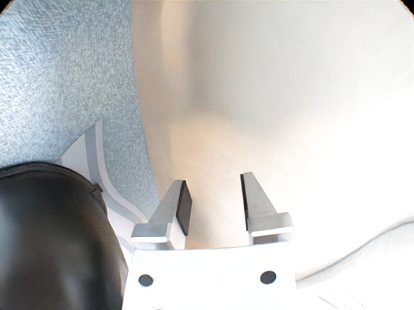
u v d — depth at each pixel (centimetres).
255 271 7.1
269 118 14.6
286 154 15.3
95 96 10.6
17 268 5.2
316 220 16.6
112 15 7.5
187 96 19.5
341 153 11.8
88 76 9.4
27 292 5.1
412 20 5.4
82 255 7.9
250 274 7.0
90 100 10.5
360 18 6.0
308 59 9.9
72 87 8.9
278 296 5.8
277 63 11.5
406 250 7.8
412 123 6.7
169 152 29.0
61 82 8.1
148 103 25.3
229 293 6.5
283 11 8.4
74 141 11.1
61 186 9.9
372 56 6.5
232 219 27.6
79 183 12.0
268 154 16.7
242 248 8.1
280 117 13.9
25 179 7.7
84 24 6.6
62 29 6.0
